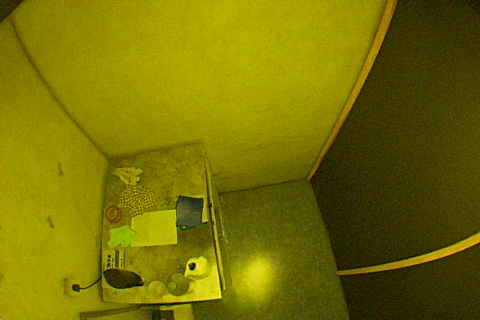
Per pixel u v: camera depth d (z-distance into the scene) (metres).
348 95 1.340
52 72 0.763
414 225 0.891
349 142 1.494
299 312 1.688
